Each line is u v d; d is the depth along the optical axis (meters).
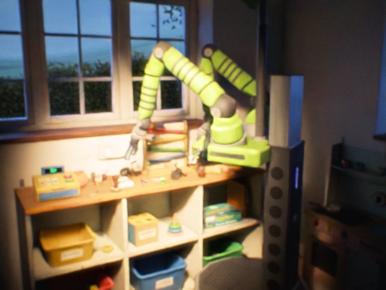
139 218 2.335
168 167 2.481
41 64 2.396
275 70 3.067
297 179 1.982
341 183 2.679
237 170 2.538
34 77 2.370
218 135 1.852
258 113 1.993
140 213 2.615
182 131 2.553
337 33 2.629
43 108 2.427
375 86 2.427
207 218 2.501
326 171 2.816
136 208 2.594
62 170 2.122
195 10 2.861
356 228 2.286
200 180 2.355
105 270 2.524
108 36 2.590
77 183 2.045
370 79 2.452
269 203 1.936
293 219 1.986
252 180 2.707
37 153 2.245
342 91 2.637
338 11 2.606
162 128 2.509
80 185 2.196
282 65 3.094
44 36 2.380
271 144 1.899
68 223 2.372
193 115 2.989
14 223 2.239
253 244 2.764
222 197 2.952
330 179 2.651
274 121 1.874
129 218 2.334
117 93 2.672
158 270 2.644
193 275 2.539
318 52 2.779
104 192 2.121
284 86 1.823
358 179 2.524
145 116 2.018
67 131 2.370
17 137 2.163
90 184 2.266
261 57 1.941
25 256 2.024
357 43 2.507
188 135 2.748
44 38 2.382
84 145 2.378
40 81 2.391
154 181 2.328
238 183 2.725
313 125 2.880
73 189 2.027
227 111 1.799
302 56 2.909
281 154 1.865
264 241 1.981
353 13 2.511
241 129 1.873
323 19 2.716
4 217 2.206
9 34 2.291
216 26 2.730
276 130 1.876
